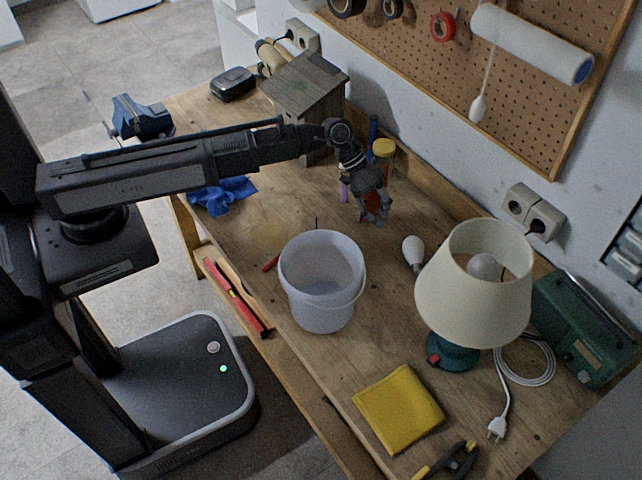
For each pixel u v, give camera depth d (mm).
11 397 2095
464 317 946
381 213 1294
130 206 1238
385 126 1599
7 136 1106
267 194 1544
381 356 1212
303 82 1472
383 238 1433
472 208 1385
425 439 1091
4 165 1148
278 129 1177
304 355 1216
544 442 1082
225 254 1406
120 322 2312
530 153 1138
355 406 1138
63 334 1087
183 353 1937
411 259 1343
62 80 3499
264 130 1189
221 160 1142
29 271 1108
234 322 2307
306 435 1992
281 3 1768
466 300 924
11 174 1171
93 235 1153
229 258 1396
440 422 1096
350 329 1257
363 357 1211
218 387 1852
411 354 1214
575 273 1224
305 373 1918
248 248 1417
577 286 1159
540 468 1780
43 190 1057
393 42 1345
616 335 1056
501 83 1114
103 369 1861
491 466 1054
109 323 2310
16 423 2028
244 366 1906
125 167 1094
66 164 1103
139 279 2458
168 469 1816
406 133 1525
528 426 1104
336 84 1442
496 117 1172
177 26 3922
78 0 4015
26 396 2098
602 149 1010
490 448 1077
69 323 1154
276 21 1856
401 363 1200
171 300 2383
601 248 1125
